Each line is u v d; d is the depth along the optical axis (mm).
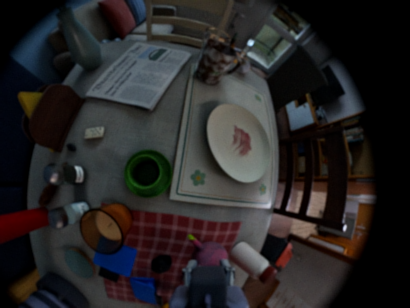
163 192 198
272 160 224
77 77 185
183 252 197
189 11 538
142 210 194
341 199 116
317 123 664
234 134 206
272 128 235
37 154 168
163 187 196
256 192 214
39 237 157
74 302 120
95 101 191
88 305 151
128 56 195
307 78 360
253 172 202
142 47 200
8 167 247
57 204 173
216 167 206
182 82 212
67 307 102
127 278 181
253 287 1001
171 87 209
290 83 533
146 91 191
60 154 178
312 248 635
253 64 1177
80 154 185
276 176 228
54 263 158
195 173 201
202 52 141
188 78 214
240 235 211
